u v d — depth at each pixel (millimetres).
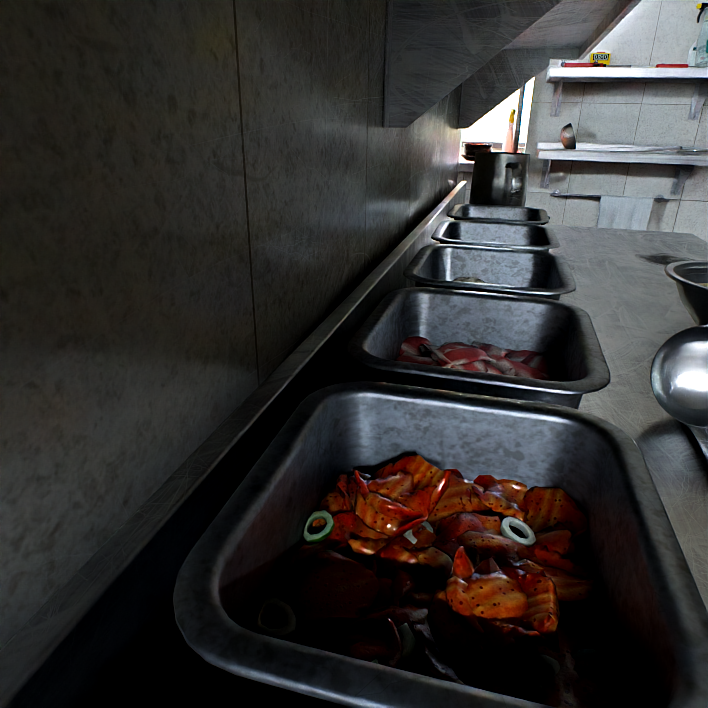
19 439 152
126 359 194
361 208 491
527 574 196
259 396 272
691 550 310
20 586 158
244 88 254
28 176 144
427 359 414
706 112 2229
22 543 157
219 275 253
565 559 227
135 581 173
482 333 450
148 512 189
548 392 286
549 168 2348
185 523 200
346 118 414
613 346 605
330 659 138
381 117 523
